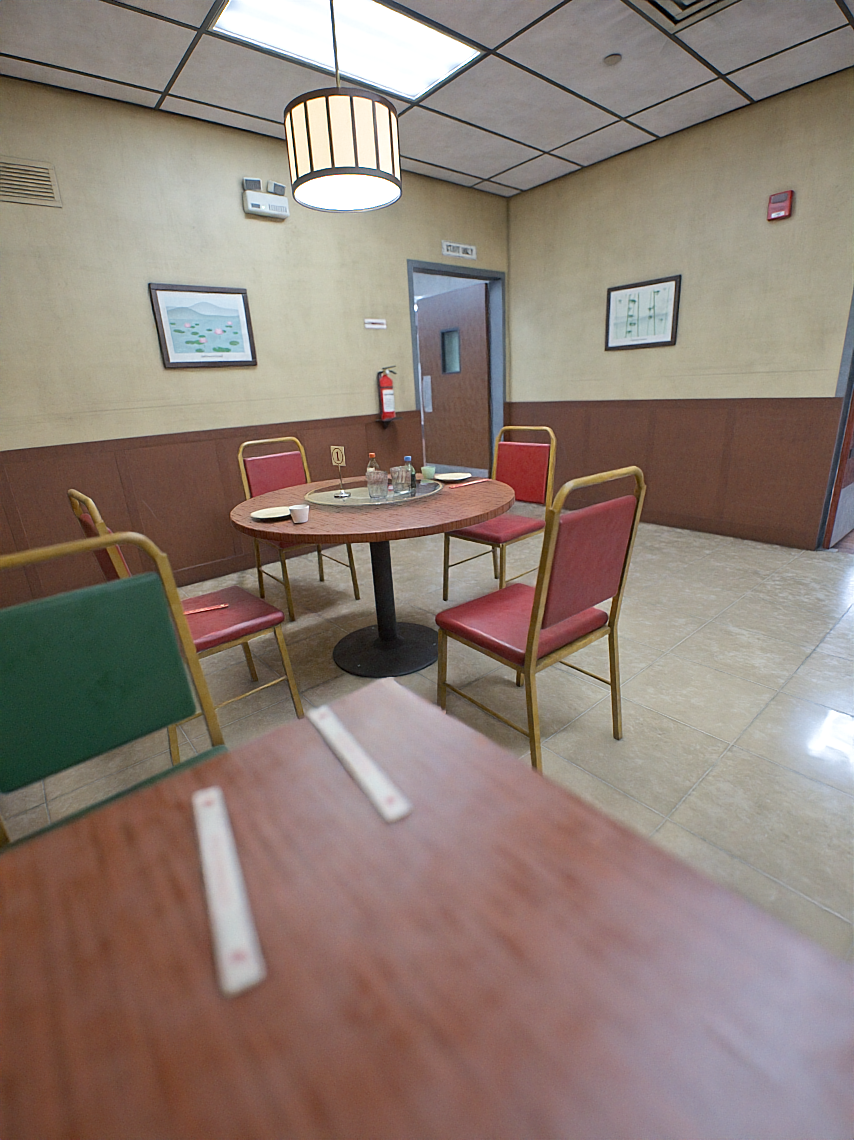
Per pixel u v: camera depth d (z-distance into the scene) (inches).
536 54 98.86
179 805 22.82
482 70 103.33
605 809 58.06
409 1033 14.11
